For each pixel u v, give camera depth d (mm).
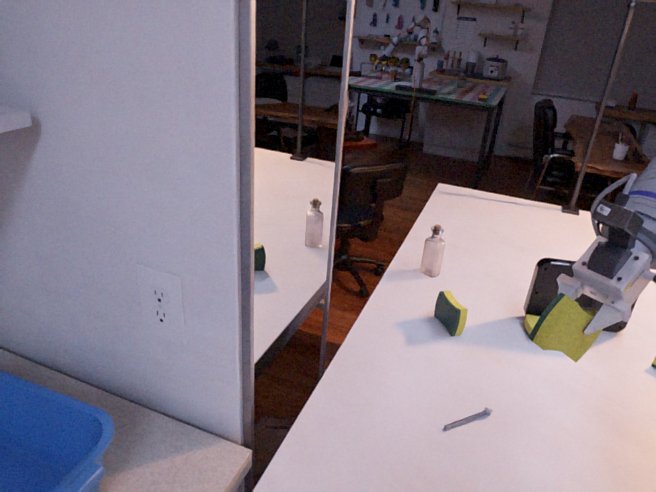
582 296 1119
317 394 903
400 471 766
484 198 1901
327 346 2483
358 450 797
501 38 5323
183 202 676
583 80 5433
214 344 766
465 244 1520
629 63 5266
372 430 836
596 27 5193
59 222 786
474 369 998
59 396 710
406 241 1508
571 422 885
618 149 3172
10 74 699
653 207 603
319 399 892
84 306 849
